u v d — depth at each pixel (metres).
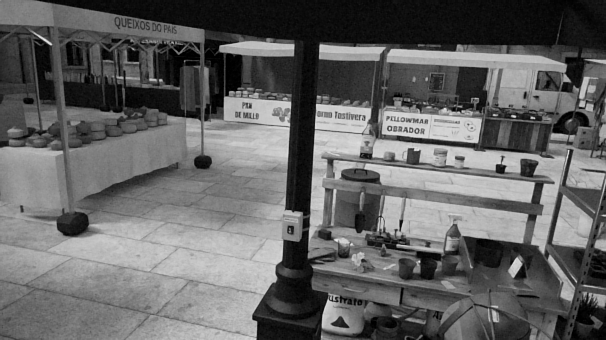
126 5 0.815
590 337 2.287
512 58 10.862
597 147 10.877
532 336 3.235
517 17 1.052
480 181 7.607
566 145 11.926
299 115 1.647
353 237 2.790
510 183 7.583
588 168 9.146
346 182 2.786
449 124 10.634
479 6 1.013
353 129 11.314
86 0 0.797
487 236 5.123
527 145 10.333
